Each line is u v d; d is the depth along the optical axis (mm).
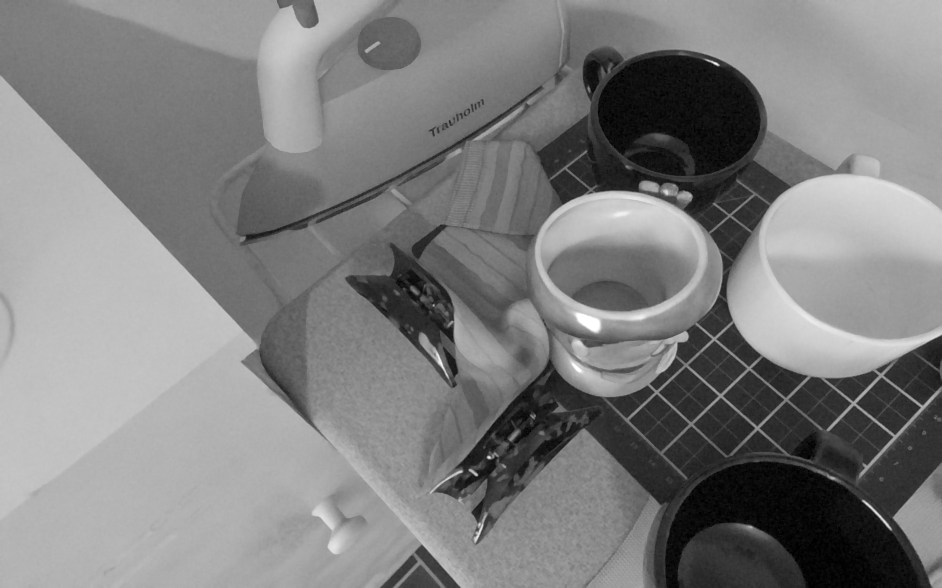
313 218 446
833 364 330
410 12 433
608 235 342
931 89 442
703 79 396
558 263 357
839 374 342
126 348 244
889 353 311
